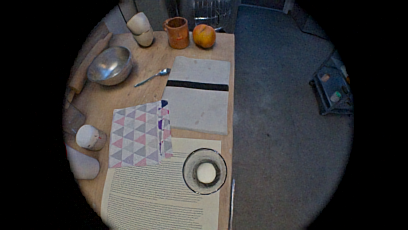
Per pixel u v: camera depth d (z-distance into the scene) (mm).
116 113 372
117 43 534
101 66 427
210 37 444
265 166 1138
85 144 280
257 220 954
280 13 2385
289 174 1102
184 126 356
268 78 1573
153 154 322
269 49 1819
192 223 262
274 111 1375
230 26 1453
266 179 1090
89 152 326
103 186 290
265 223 941
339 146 1195
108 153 327
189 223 262
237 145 1221
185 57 466
